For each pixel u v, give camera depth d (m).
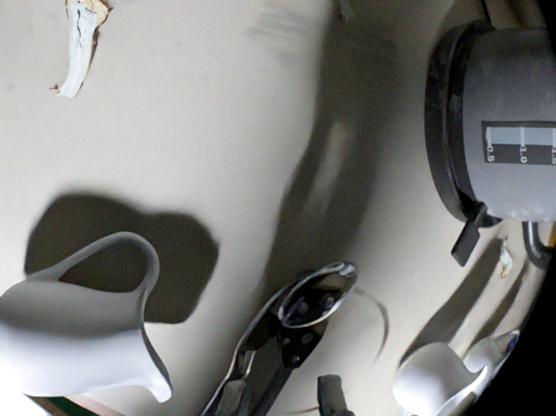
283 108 0.194
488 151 0.144
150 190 0.193
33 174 0.190
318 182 0.197
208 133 0.193
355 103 0.195
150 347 0.184
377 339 0.206
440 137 0.180
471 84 0.158
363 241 0.200
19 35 0.185
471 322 0.213
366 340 0.205
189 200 0.194
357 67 0.194
